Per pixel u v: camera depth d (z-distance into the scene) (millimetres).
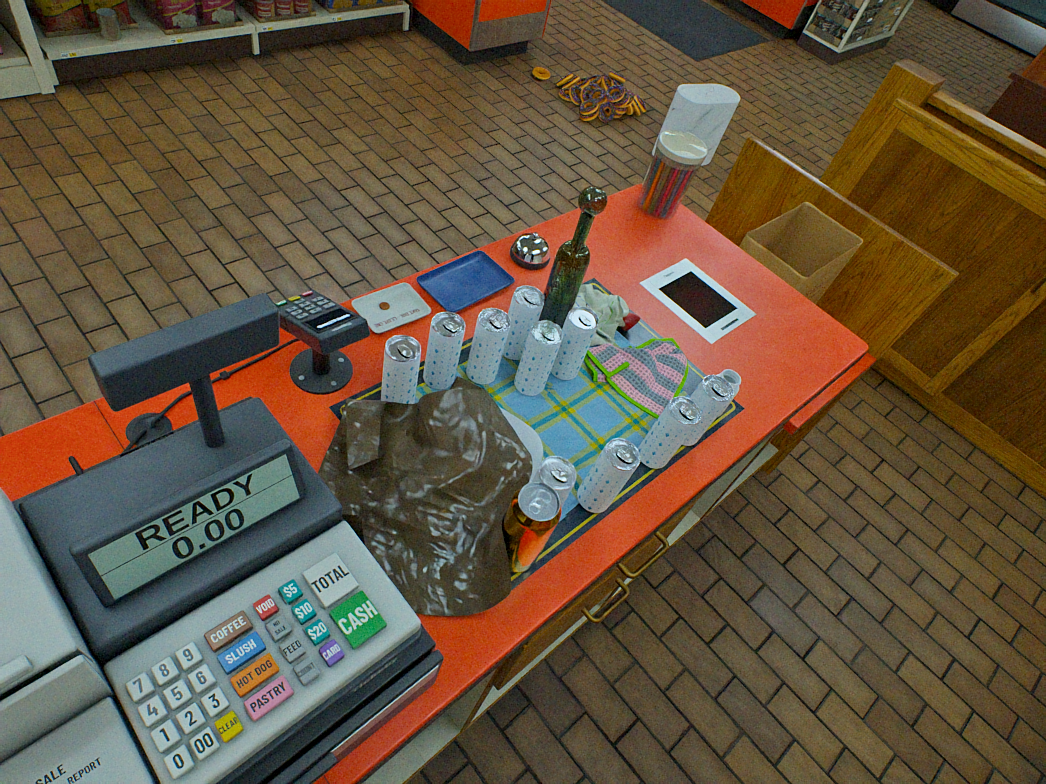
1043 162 2129
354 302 1193
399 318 1202
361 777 760
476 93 3614
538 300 1111
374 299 1217
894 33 5210
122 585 646
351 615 704
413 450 1001
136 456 753
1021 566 2319
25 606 577
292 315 1004
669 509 1063
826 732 1828
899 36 5511
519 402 1136
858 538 2257
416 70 3639
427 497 939
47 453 921
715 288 1443
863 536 2266
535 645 1161
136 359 606
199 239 2523
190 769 603
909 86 2268
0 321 2127
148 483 736
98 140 2760
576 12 4553
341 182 2906
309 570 725
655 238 1516
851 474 2430
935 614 2130
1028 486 2568
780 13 4843
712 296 1472
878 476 2450
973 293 2340
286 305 1037
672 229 1551
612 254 1448
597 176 3339
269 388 1057
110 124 2839
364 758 768
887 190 2419
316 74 3411
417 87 3530
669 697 1802
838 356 1382
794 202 1869
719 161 3671
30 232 2380
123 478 734
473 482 964
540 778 1621
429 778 1575
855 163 2464
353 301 1191
